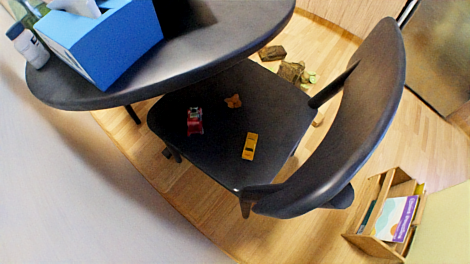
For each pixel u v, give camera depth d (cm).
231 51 23.5
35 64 24.2
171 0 30.9
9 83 21.9
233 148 49.5
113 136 100.5
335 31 137.3
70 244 13.0
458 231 38.2
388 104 15.4
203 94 56.9
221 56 23.2
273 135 50.7
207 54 23.3
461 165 86.1
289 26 141.4
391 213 61.1
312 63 122.3
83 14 20.3
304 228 79.9
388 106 15.2
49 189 16.5
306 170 23.7
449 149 92.1
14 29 17.3
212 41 24.5
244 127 52.0
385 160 91.7
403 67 17.6
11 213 8.9
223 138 50.7
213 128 52.0
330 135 29.4
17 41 18.9
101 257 15.4
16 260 6.6
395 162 90.9
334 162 16.0
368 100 22.3
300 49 128.5
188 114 51.9
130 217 31.4
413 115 104.4
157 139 100.2
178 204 85.2
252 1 29.6
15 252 7.0
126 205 34.9
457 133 97.4
